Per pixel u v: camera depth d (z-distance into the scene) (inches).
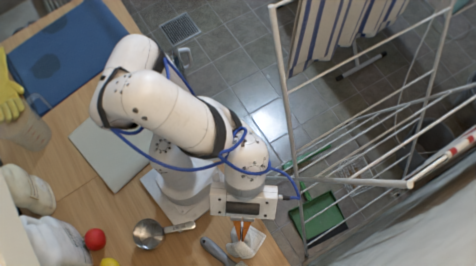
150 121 20.02
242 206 28.37
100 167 40.20
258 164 25.11
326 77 82.09
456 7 45.16
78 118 41.74
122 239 38.50
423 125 71.17
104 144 40.80
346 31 36.71
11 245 13.78
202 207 38.78
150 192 39.17
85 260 35.69
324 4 30.45
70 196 39.59
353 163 77.42
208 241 37.56
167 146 28.52
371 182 28.69
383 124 79.52
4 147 41.04
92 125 41.36
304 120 79.65
